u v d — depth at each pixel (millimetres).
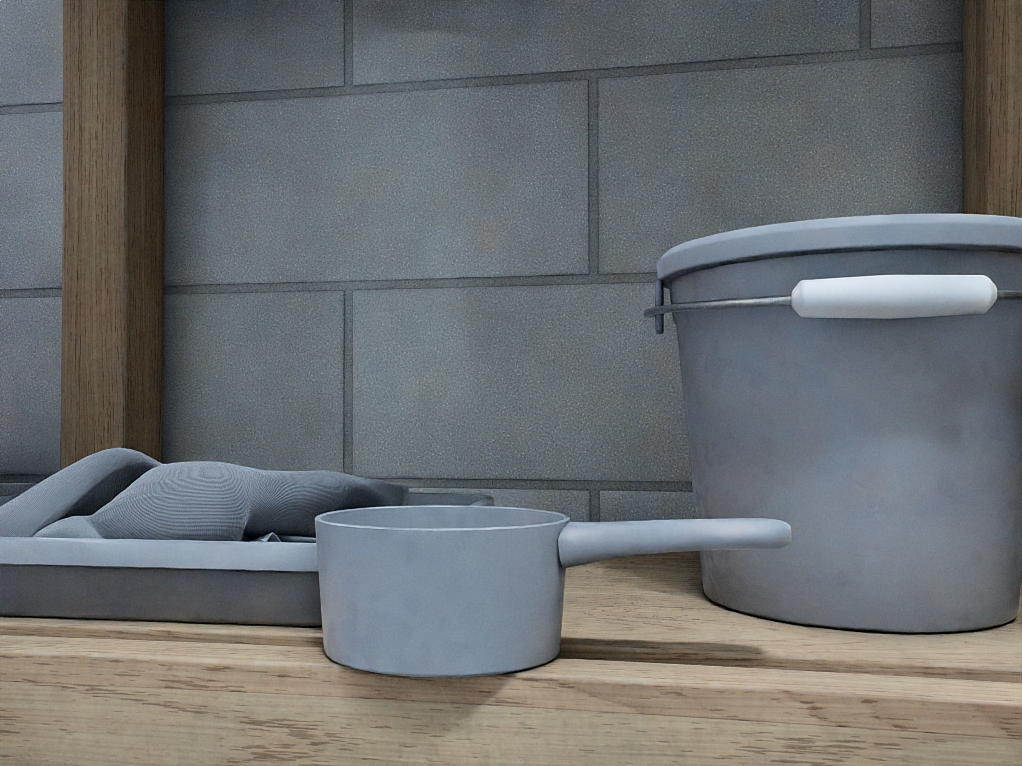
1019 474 492
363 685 414
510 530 398
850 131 865
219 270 975
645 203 897
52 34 1017
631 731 393
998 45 777
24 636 475
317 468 950
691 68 896
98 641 463
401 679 411
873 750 376
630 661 446
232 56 979
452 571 393
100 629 496
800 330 479
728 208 883
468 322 926
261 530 627
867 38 868
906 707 374
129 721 434
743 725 385
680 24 896
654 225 895
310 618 486
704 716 388
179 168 987
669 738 390
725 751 386
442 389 929
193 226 982
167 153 989
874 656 432
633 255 898
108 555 493
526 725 401
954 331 465
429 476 929
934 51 857
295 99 966
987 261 464
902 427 467
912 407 466
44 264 1012
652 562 692
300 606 485
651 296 894
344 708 416
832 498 477
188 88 987
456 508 487
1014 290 473
